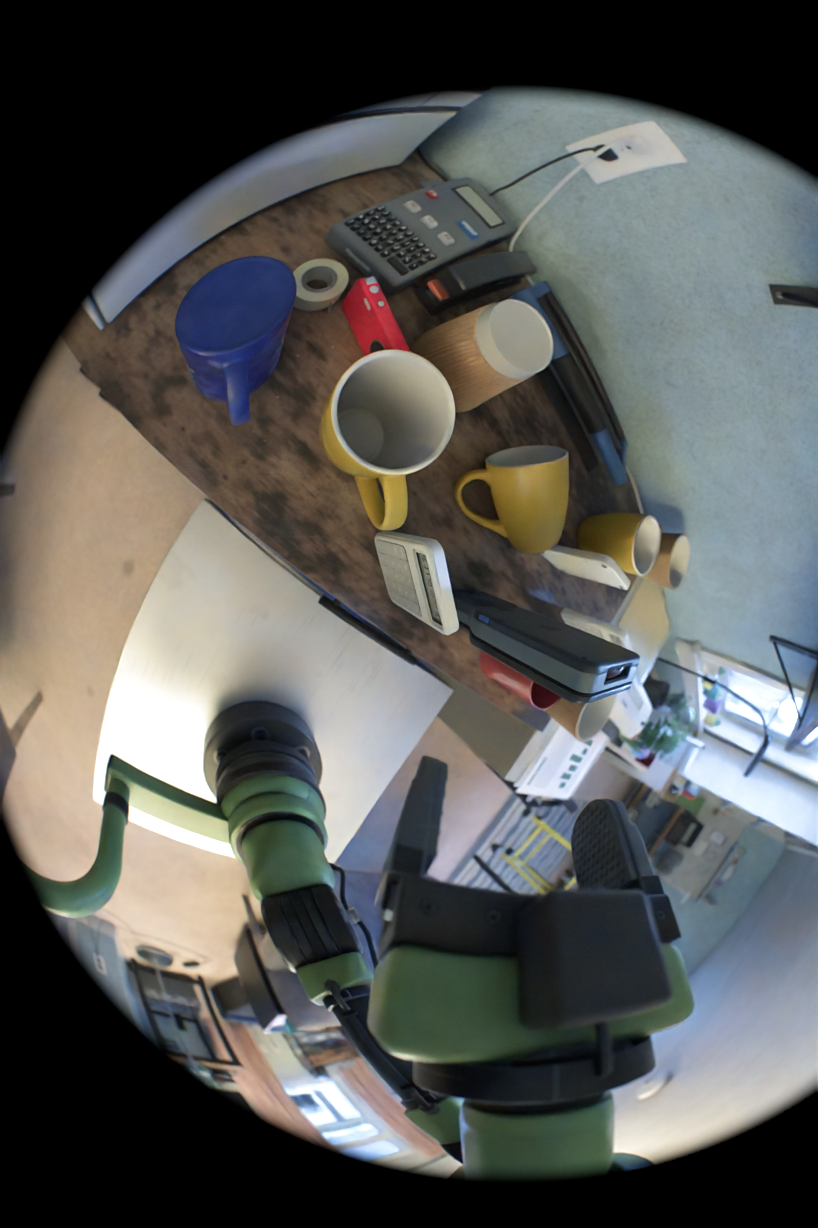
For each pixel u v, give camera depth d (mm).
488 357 202
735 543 527
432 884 71
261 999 533
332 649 408
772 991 785
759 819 1730
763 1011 659
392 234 132
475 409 312
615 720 742
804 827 1116
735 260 129
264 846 205
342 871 245
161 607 230
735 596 652
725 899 2793
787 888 1905
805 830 1104
